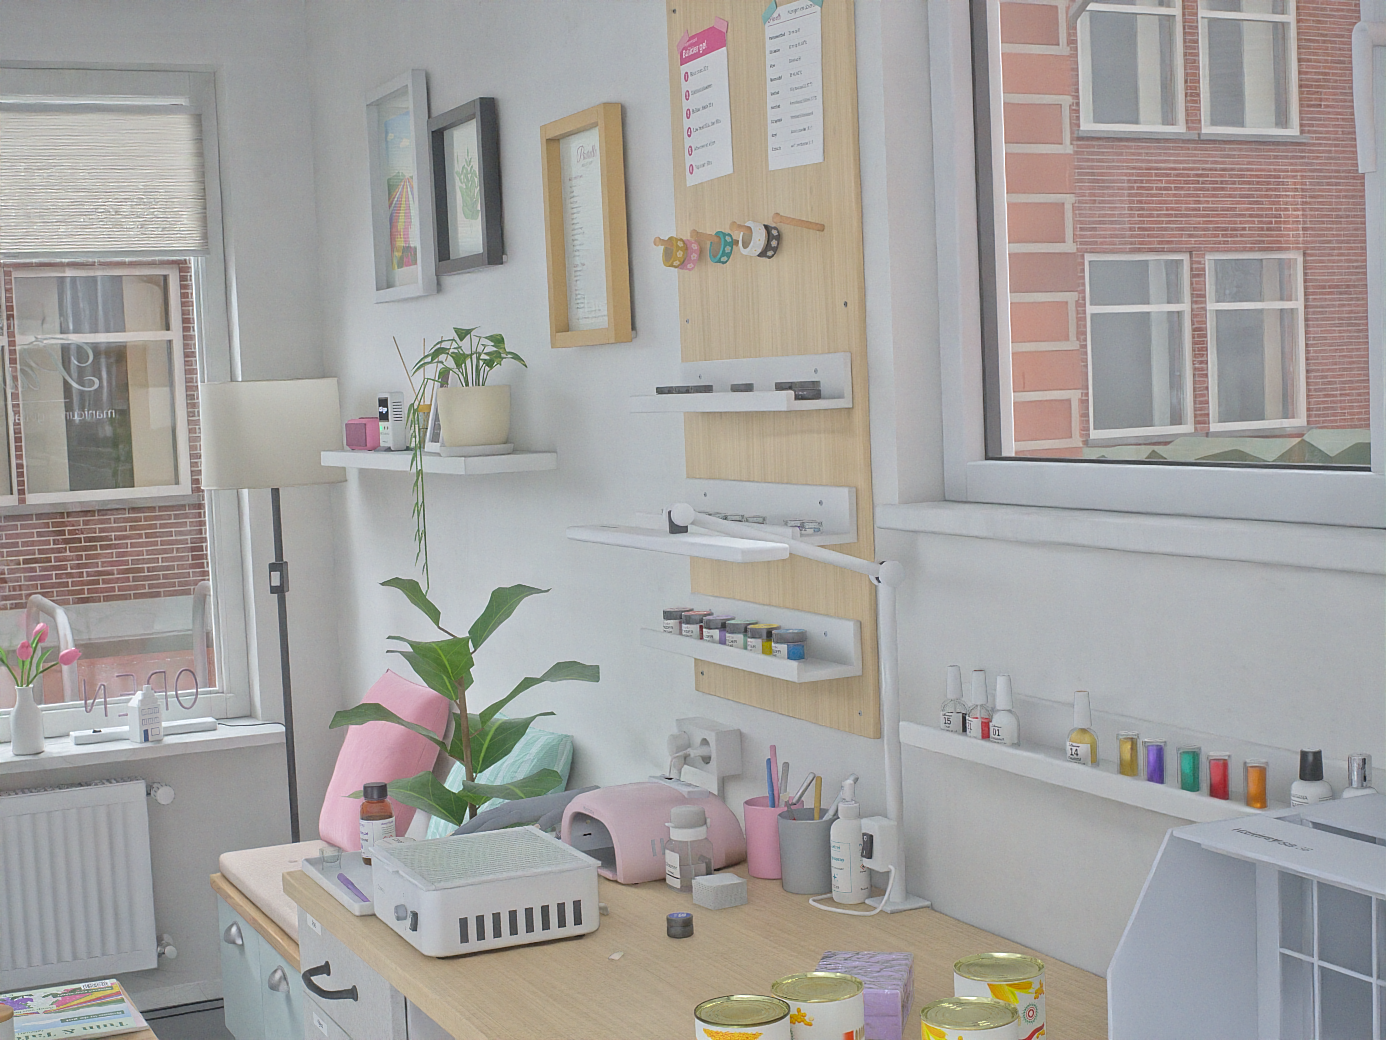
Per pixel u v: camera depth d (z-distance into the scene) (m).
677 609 2.912
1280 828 1.485
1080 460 2.276
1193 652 1.976
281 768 4.790
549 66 3.376
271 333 4.729
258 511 4.737
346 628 4.764
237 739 4.570
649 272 3.071
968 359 2.433
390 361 4.300
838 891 2.469
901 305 2.449
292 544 4.776
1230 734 1.934
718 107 2.793
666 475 3.067
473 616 3.925
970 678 2.342
